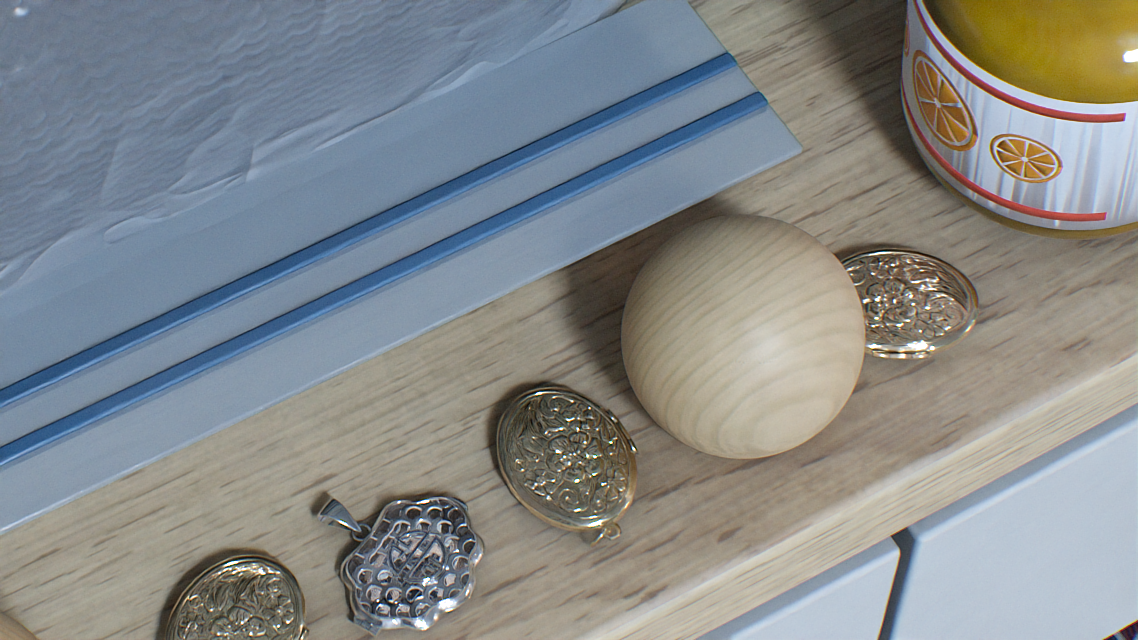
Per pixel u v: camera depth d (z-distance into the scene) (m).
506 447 0.604
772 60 0.666
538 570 0.593
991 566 0.662
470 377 0.620
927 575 0.645
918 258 0.627
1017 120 0.591
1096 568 0.702
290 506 0.604
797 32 0.670
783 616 0.620
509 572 0.593
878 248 0.635
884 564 0.626
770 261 0.579
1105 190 0.604
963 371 0.616
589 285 0.632
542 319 0.628
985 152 0.607
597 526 0.594
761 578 0.602
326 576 0.594
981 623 0.688
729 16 0.673
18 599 0.593
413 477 0.607
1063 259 0.632
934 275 0.624
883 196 0.643
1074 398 0.616
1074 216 0.612
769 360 0.574
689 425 0.585
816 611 0.627
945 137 0.616
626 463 0.601
